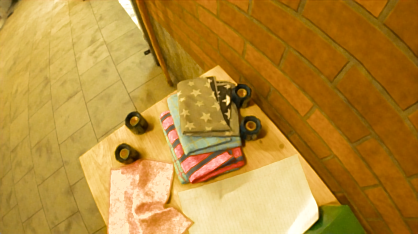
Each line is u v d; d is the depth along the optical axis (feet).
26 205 3.179
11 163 3.703
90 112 4.429
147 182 1.317
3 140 4.063
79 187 3.543
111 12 6.573
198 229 1.176
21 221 2.937
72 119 4.354
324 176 1.407
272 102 1.548
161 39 3.771
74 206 3.328
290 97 1.289
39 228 2.949
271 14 0.965
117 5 6.803
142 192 1.265
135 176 1.341
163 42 3.769
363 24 0.543
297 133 1.462
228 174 1.353
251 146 1.441
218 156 1.322
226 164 1.277
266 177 1.328
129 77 4.872
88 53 5.489
